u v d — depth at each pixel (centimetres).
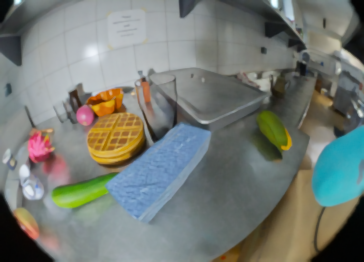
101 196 16.0
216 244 9.0
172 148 20.7
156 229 12.0
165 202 16.0
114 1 39.5
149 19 54.5
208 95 38.1
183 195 18.0
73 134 32.4
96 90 57.7
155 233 11.3
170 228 12.3
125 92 64.4
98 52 49.7
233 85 45.8
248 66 110.8
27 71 24.5
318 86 324.0
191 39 72.1
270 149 24.5
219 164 23.5
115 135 27.5
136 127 30.4
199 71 67.6
